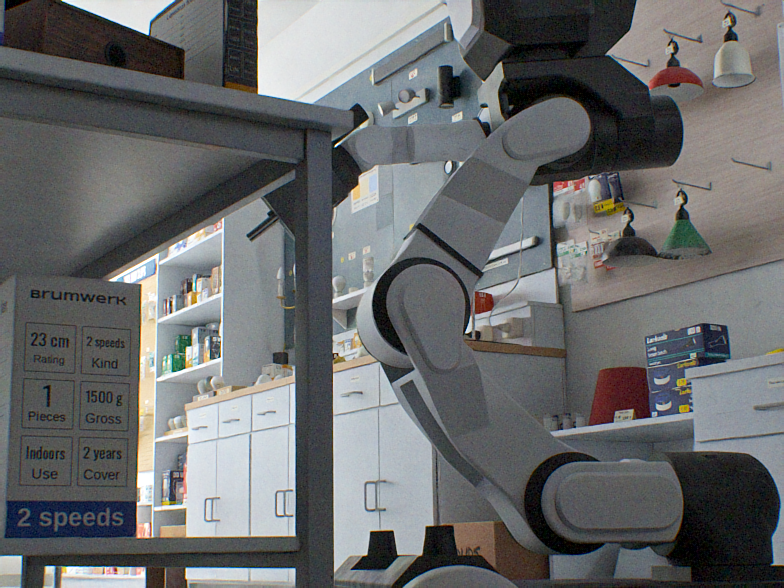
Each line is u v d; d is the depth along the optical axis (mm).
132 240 2139
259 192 1737
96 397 1491
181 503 6582
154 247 2047
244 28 1610
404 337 1776
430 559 1588
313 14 6465
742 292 3823
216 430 5681
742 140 3855
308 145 1594
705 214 3961
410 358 1783
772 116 3761
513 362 4382
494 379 4328
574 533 1774
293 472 4998
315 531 1507
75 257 2277
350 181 2198
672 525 1802
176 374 6664
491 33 1925
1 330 1515
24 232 2095
